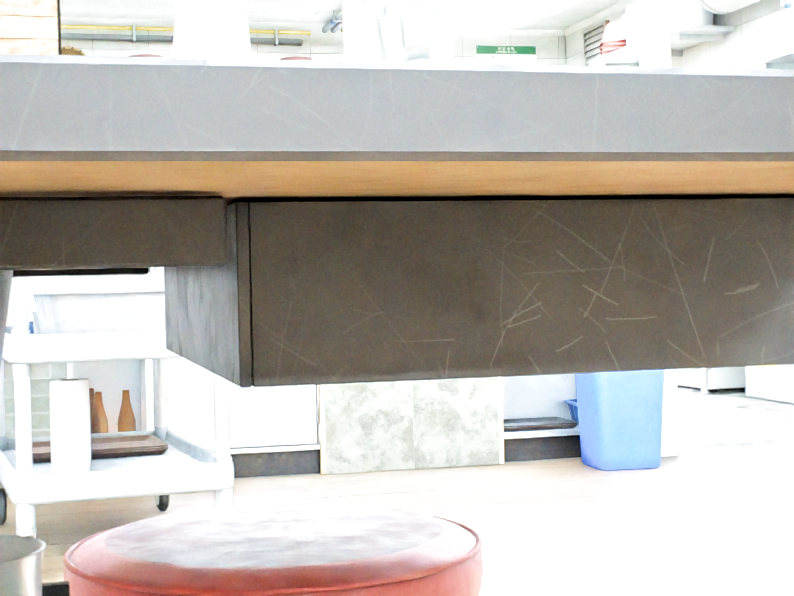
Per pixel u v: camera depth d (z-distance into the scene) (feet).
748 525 11.236
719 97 1.485
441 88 1.403
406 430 14.948
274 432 14.640
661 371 14.587
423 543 3.372
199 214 1.872
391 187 1.891
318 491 13.572
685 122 1.474
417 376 2.087
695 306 2.207
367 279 2.066
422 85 1.398
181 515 3.831
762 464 14.753
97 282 15.028
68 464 10.231
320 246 2.047
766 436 17.249
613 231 2.169
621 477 14.045
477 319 2.111
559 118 1.437
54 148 1.304
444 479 14.181
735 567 9.654
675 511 11.975
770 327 2.242
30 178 1.592
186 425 14.397
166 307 3.221
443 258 2.096
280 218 2.031
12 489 9.693
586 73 1.444
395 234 2.077
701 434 17.606
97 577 3.202
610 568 9.714
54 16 13.896
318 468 14.877
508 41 34.659
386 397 14.887
